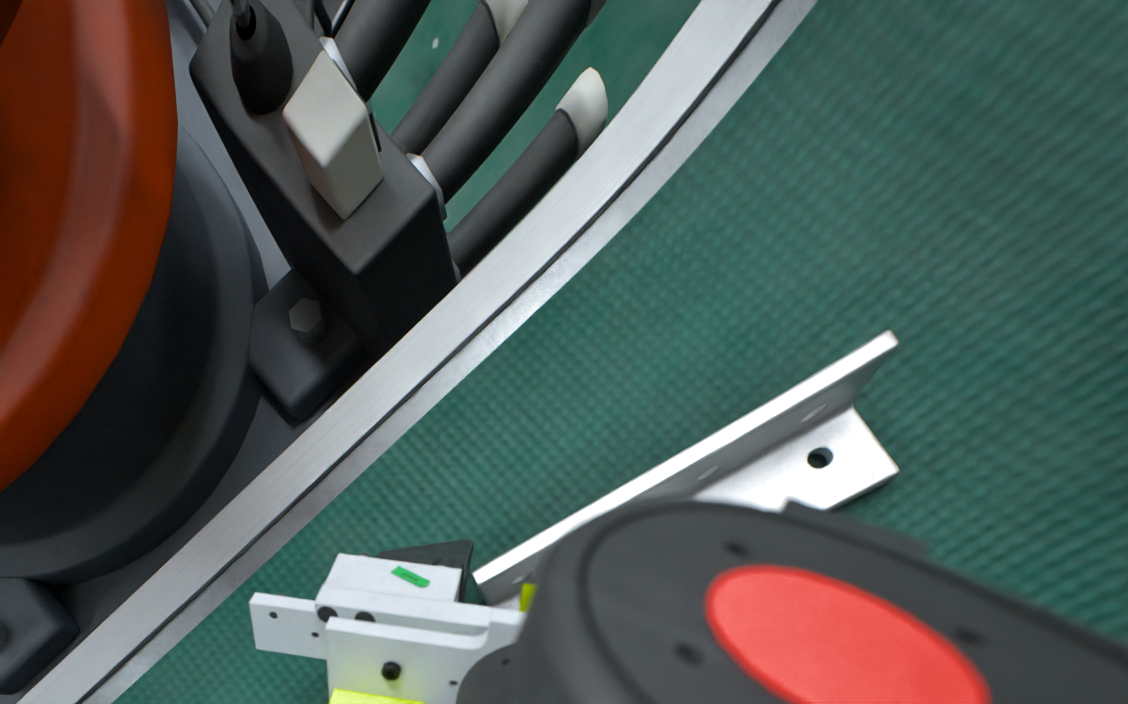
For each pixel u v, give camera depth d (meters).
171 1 0.617
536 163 0.471
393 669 0.209
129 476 0.536
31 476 0.488
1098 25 0.278
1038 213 0.274
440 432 0.321
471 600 0.311
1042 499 0.263
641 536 0.083
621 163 0.315
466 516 0.314
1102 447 0.262
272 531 0.347
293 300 0.540
